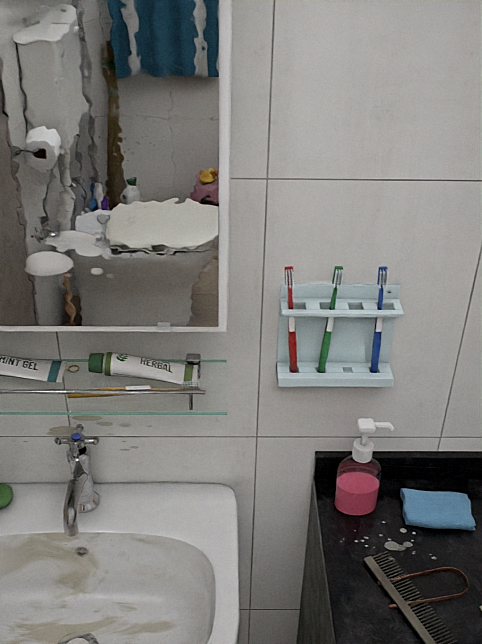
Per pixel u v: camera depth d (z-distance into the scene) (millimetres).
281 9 904
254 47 927
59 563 1270
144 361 1132
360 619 1088
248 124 980
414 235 1072
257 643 1590
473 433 1278
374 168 1016
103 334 1156
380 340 1130
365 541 1202
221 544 1218
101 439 1272
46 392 1060
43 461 1297
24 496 1293
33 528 1239
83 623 1256
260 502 1360
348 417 1254
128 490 1308
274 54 932
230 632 1091
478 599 1119
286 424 1260
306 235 1069
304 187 1029
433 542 1202
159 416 1247
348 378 1150
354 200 1041
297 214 1051
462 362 1196
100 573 1281
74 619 1261
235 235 1067
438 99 966
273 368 1196
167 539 1235
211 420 1253
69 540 1246
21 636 1234
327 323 1112
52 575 1280
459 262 1097
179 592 1274
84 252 916
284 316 1137
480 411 1252
